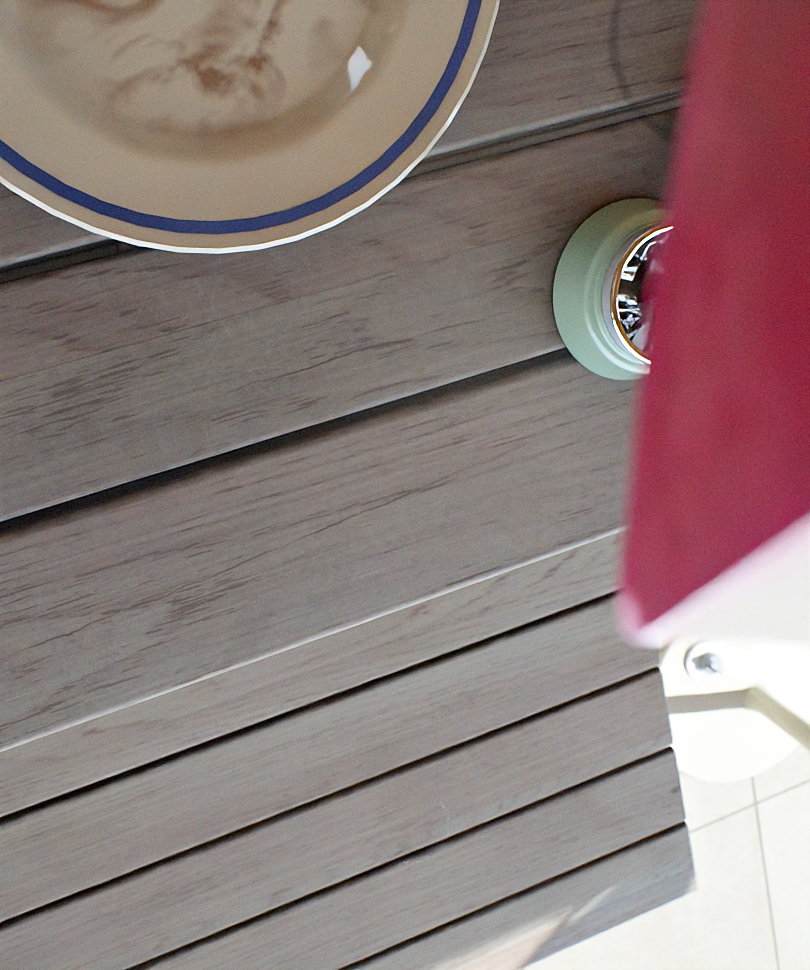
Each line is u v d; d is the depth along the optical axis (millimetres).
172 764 667
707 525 51
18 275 969
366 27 291
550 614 733
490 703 727
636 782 786
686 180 52
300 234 286
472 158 1069
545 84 317
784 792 1447
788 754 1429
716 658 1292
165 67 279
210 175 280
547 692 739
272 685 673
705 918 1468
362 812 720
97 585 317
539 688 736
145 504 315
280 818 704
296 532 332
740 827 1440
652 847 809
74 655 321
